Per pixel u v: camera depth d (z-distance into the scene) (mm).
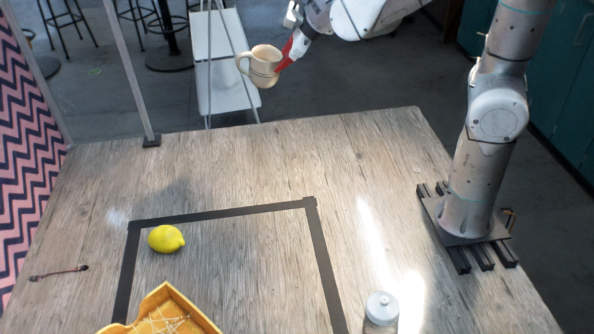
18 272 1201
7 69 1277
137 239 1279
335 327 1052
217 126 3159
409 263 1183
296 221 1309
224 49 2651
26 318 1100
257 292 1132
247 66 3264
